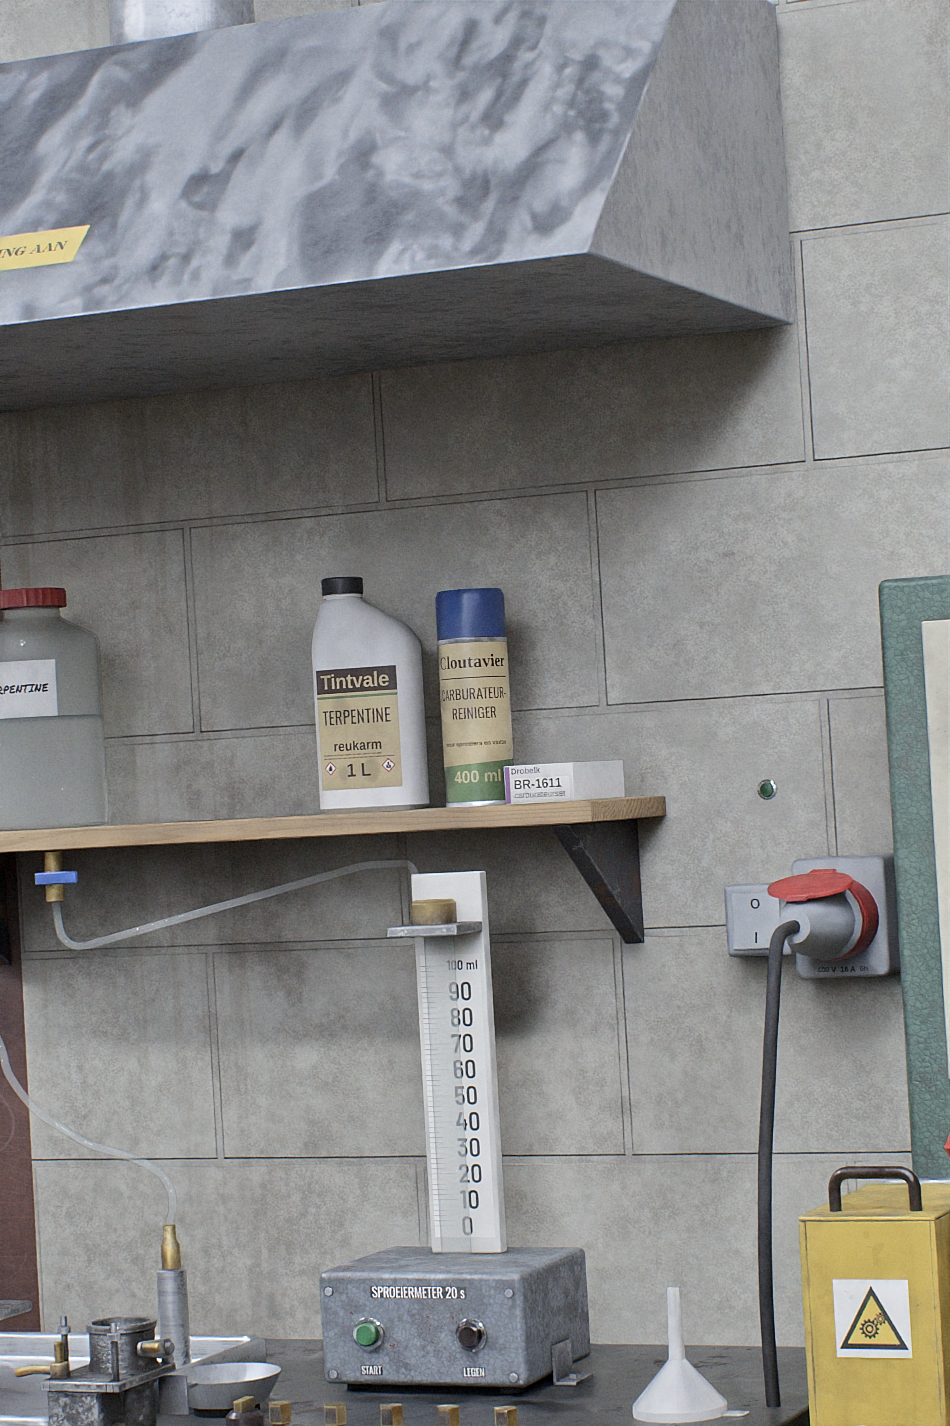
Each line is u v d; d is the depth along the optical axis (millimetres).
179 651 3371
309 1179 3313
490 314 2915
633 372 3177
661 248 2765
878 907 3024
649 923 3170
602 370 3189
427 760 3262
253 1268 3338
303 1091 3316
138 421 3390
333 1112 3302
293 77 2960
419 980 3079
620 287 2799
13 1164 3449
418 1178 3266
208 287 2752
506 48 2874
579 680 3199
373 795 3141
